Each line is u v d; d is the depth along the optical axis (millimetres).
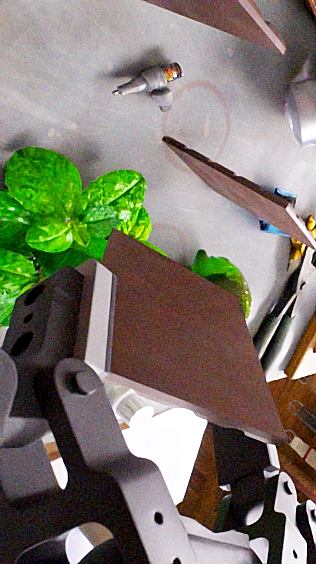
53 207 254
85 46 239
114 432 87
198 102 313
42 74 232
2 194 241
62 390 80
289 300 556
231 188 310
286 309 564
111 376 113
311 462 2468
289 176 441
